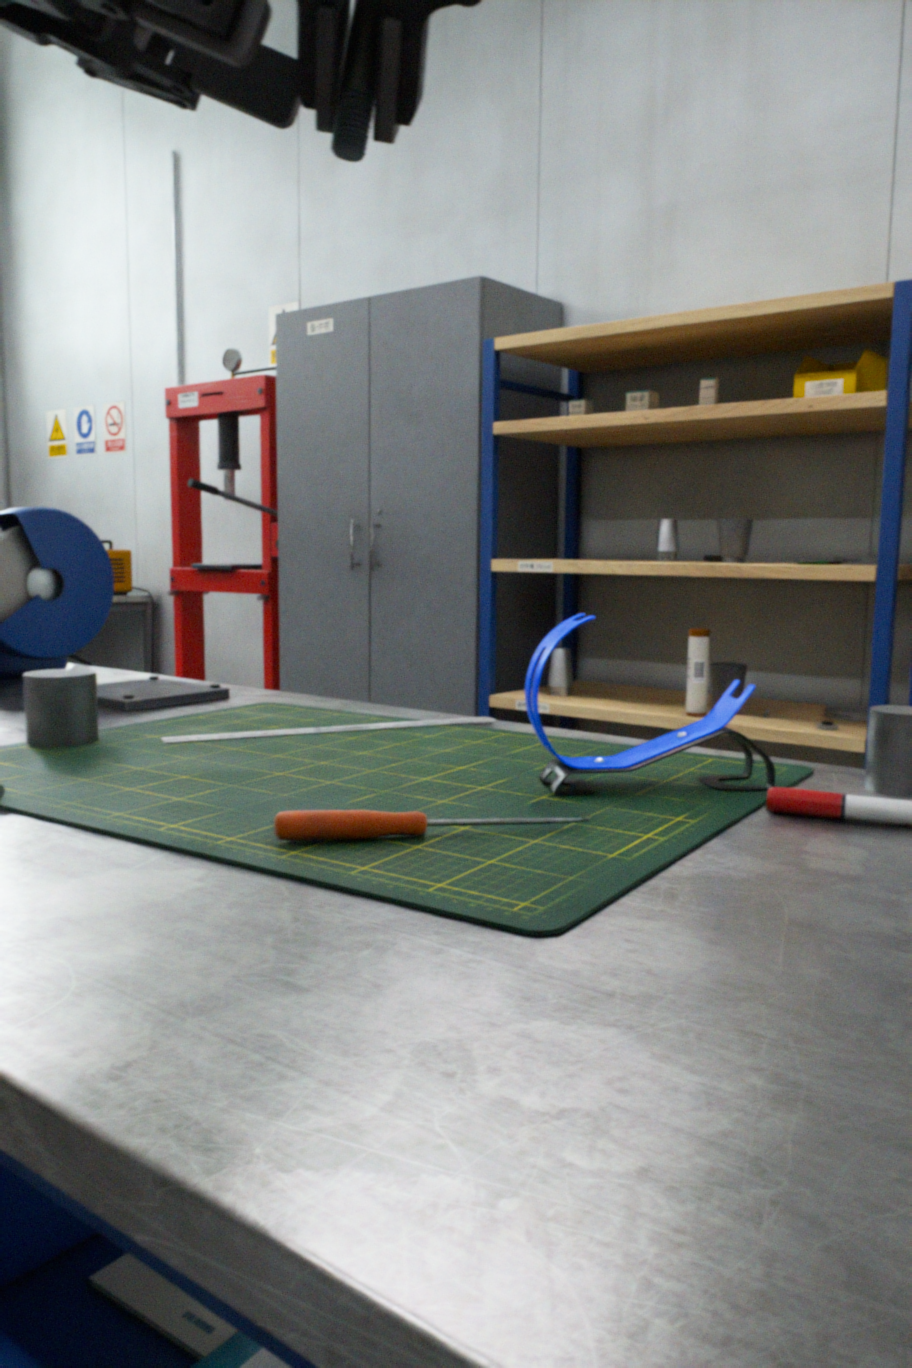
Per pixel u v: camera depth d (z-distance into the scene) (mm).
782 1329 239
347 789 752
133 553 5090
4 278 5549
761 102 3022
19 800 710
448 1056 366
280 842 616
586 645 3564
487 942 471
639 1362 229
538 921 490
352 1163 302
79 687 900
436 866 573
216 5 315
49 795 725
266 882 552
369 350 3431
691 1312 244
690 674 2814
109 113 4867
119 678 1384
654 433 3028
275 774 799
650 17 3203
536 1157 305
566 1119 326
